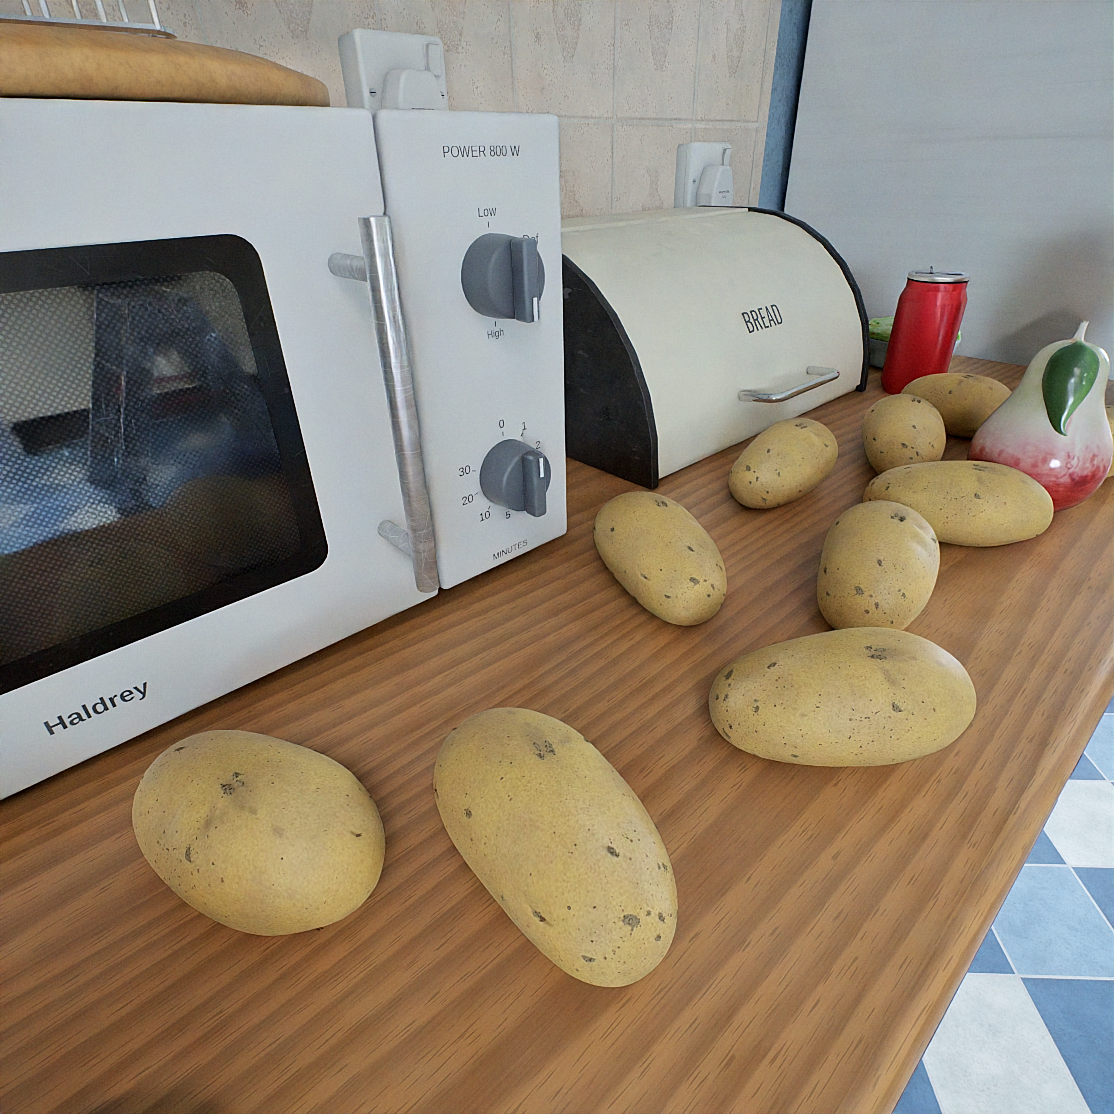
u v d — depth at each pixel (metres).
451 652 0.374
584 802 0.222
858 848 0.263
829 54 0.904
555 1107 0.193
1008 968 1.079
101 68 0.218
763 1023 0.211
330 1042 0.209
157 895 0.253
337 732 0.323
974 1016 1.020
